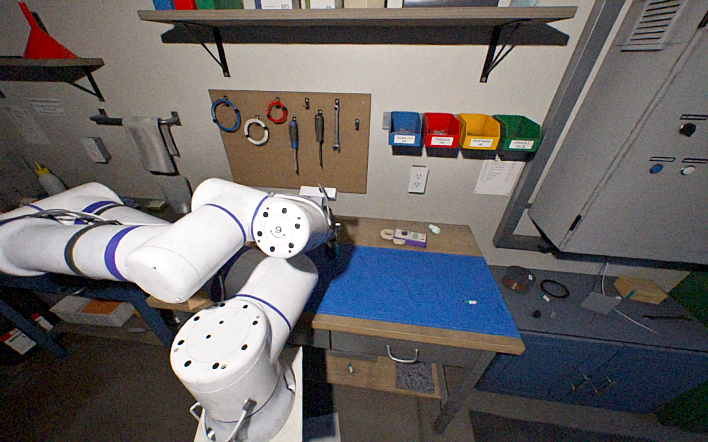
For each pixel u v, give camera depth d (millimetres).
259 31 875
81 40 968
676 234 809
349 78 920
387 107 958
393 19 647
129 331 1410
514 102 893
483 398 1347
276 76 948
